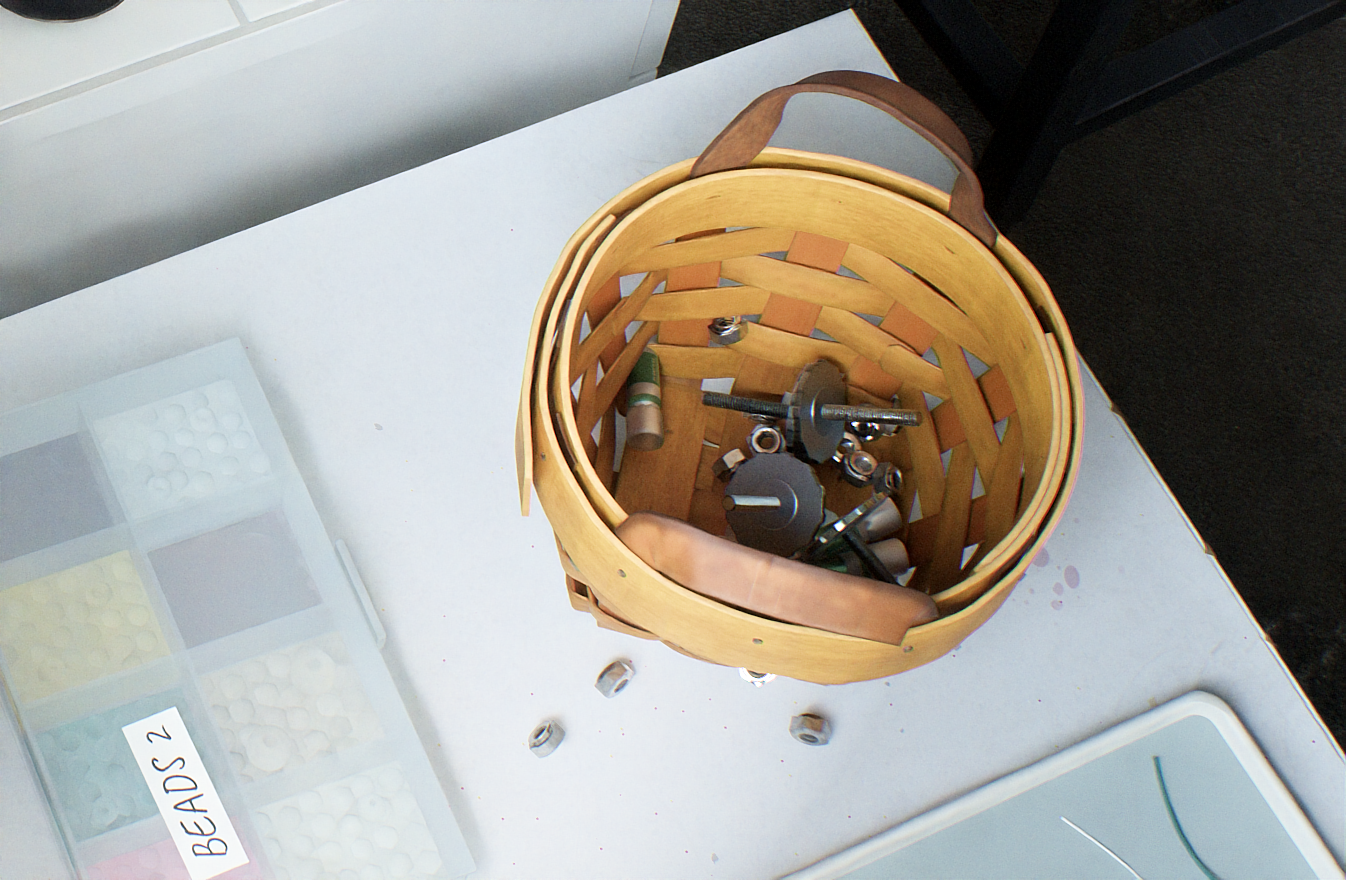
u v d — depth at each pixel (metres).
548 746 1.135
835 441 1.188
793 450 1.175
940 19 2.047
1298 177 2.150
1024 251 2.119
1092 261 2.116
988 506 1.120
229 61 1.233
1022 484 1.121
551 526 1.191
